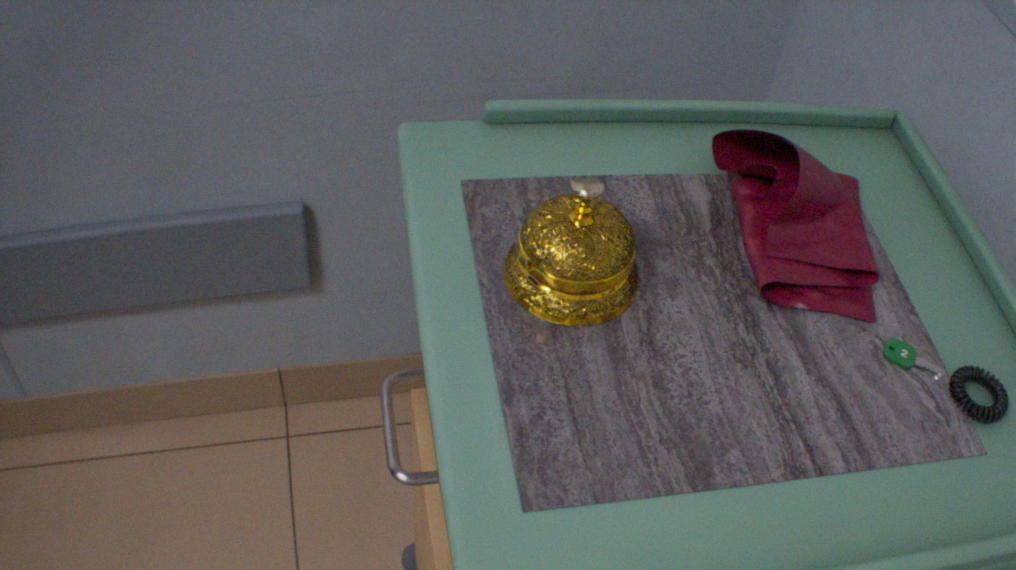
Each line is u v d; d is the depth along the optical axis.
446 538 0.934
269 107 1.089
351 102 1.122
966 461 0.650
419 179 0.709
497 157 0.739
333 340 1.481
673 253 0.710
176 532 1.397
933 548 0.602
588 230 0.628
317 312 1.418
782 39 1.215
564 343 0.640
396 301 1.449
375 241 1.332
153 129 1.056
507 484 0.570
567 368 0.628
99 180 1.088
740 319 0.684
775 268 0.692
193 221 1.172
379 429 1.582
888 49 0.994
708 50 1.203
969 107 0.877
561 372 0.625
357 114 1.140
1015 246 0.845
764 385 0.652
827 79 1.131
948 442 0.656
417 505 1.126
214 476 1.467
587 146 0.767
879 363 0.686
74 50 0.926
